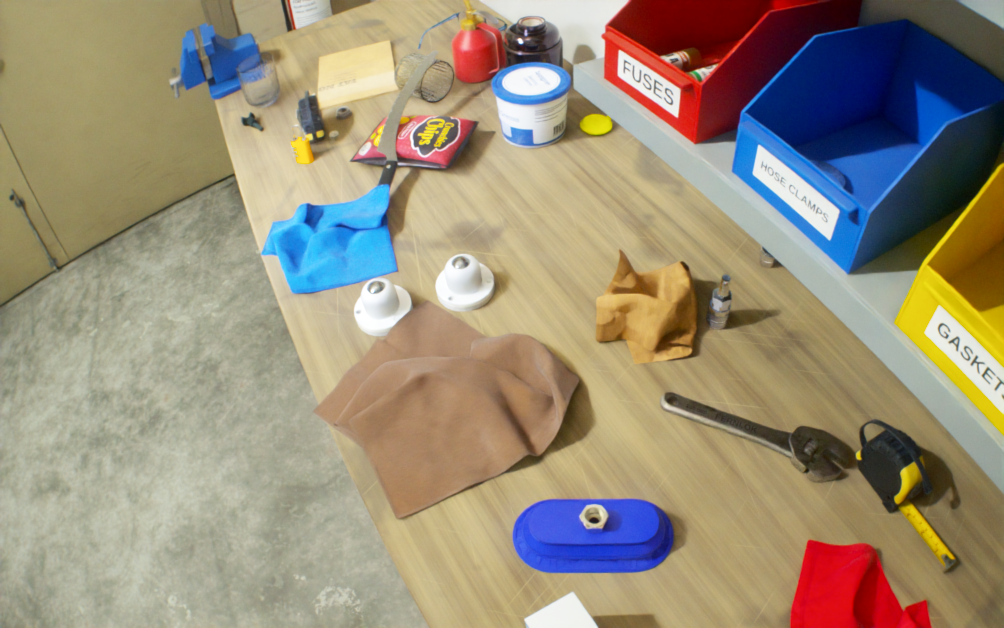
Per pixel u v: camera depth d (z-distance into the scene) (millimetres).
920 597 555
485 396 687
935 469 645
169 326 1940
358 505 1571
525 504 638
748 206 535
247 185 966
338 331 775
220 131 2267
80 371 1820
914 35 534
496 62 1123
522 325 778
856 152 576
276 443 1676
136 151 2083
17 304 2031
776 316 783
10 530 1424
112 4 1644
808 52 495
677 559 600
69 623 1277
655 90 591
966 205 539
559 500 637
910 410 694
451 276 774
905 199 452
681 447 676
